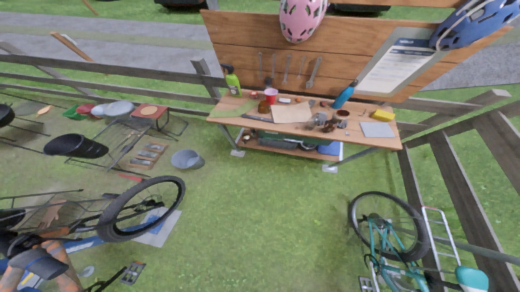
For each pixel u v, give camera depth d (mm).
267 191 1377
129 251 1126
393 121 857
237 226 1216
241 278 1034
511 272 665
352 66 698
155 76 1237
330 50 646
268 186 1404
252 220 1240
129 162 1561
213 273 1050
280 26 563
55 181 1448
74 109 1922
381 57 632
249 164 1537
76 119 1900
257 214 1266
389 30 536
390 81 735
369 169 1495
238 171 1493
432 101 937
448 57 584
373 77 732
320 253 1110
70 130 1820
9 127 1856
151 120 1865
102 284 598
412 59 616
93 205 1318
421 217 712
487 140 869
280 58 731
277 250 1123
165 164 1545
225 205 1309
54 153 940
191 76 1149
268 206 1302
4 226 867
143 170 1508
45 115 1965
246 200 1332
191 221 1239
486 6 392
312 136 813
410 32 529
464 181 916
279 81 879
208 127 1831
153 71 1179
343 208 1288
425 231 712
